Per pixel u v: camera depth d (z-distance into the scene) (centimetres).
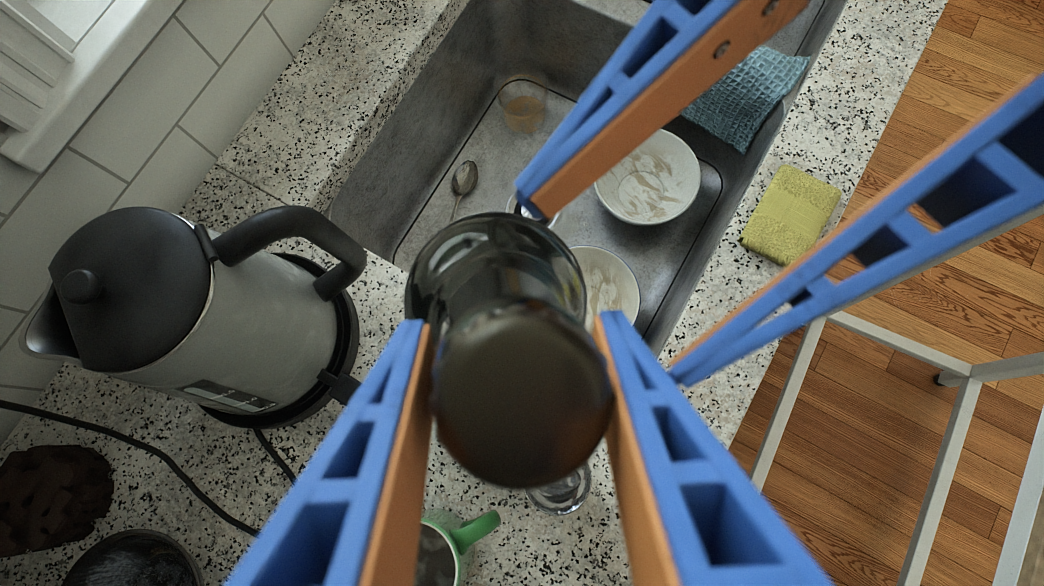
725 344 8.8
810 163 61.2
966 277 147.2
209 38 58.1
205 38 57.7
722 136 79.2
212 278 39.9
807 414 141.5
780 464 139.1
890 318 145.9
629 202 86.8
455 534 46.6
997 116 7.9
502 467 7.6
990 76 160.7
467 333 7.8
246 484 57.0
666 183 86.5
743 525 6.0
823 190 58.3
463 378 7.5
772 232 57.4
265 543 5.9
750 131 75.6
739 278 58.6
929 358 129.9
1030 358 112.9
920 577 119.2
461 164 89.9
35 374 59.2
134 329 38.2
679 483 6.3
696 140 85.3
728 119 76.1
